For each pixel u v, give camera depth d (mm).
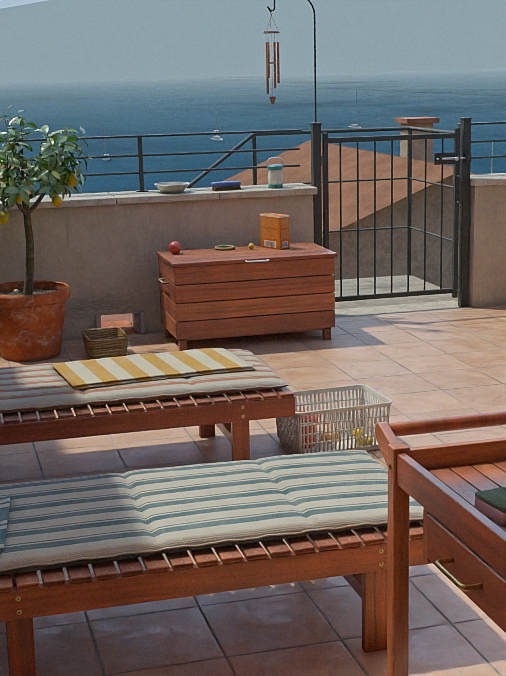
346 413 5031
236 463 3531
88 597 2899
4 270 6730
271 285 6571
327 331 6734
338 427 5027
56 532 3030
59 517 3128
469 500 2122
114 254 6875
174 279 6427
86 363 4665
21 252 6734
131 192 7035
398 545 2300
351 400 5533
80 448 4924
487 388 5684
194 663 3135
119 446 4939
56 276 6814
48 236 6755
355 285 8381
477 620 3339
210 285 6480
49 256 6780
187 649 3211
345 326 7082
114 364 4638
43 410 4291
